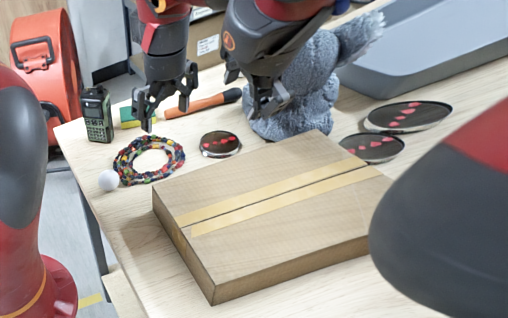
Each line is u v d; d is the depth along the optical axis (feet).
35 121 1.295
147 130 2.504
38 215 1.464
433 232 0.712
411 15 2.817
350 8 7.220
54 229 6.203
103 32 7.775
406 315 1.654
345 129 2.364
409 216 0.743
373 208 1.750
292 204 1.871
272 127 2.313
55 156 7.368
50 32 5.377
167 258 2.115
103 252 4.244
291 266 1.750
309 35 1.351
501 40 2.300
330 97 2.190
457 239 0.693
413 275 0.788
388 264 0.829
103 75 8.455
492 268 0.691
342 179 1.884
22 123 1.261
